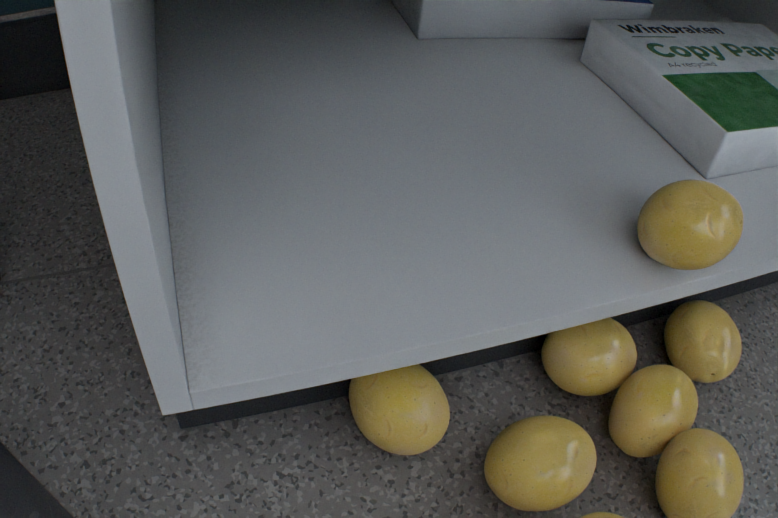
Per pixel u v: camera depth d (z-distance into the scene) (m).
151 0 0.591
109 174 0.221
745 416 0.479
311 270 0.398
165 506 0.392
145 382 0.461
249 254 0.404
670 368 0.434
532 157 0.511
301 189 0.455
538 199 0.471
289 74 0.574
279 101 0.539
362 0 0.717
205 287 0.380
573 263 0.424
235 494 0.405
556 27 0.679
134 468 0.409
